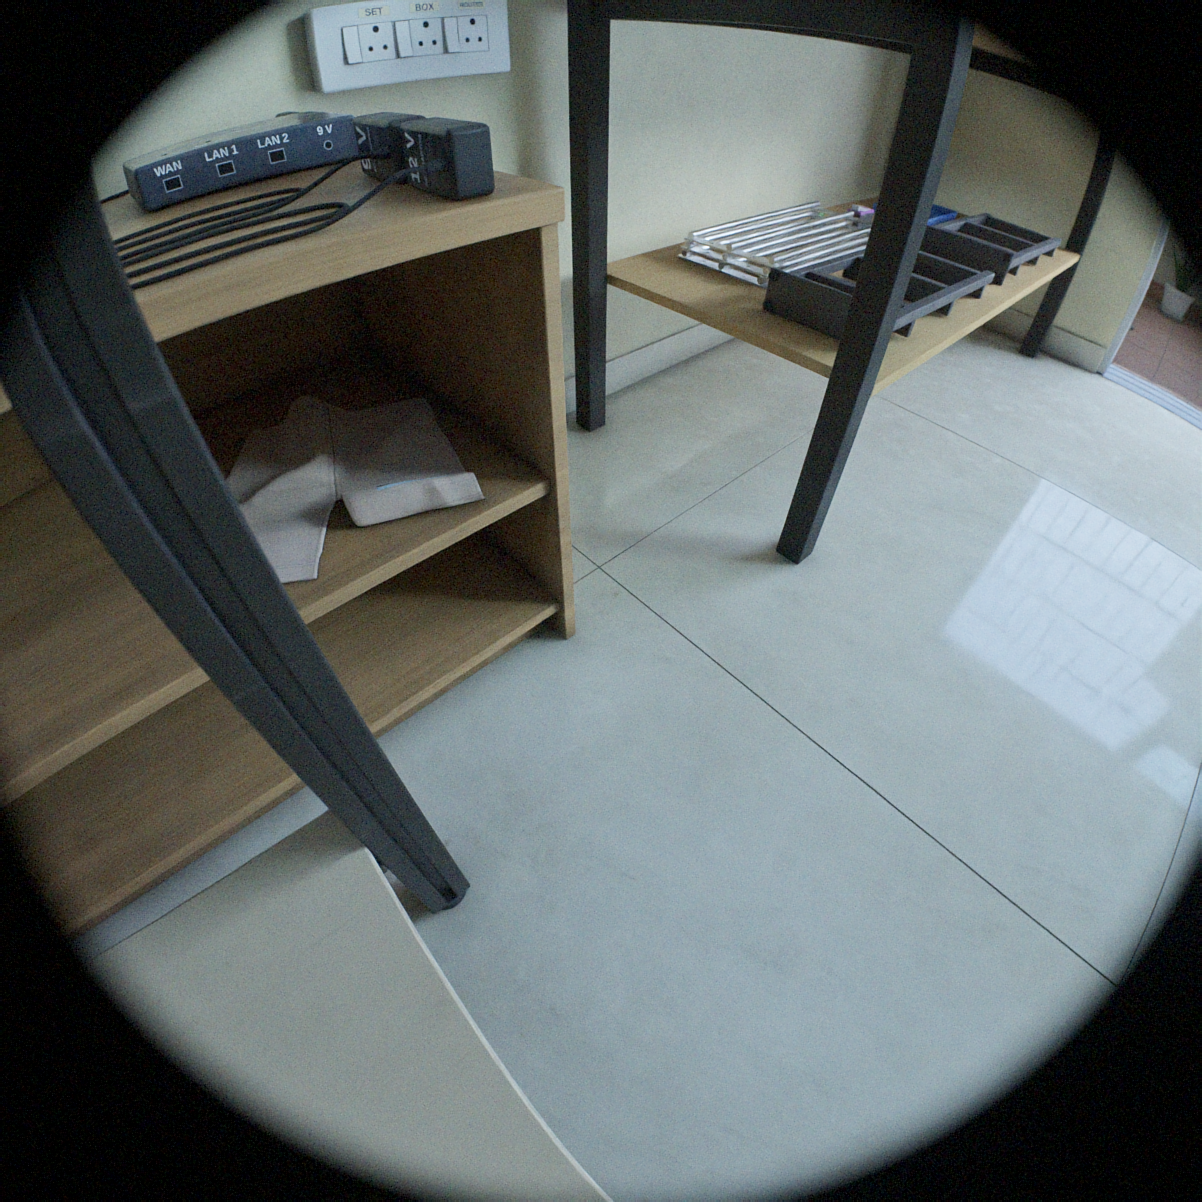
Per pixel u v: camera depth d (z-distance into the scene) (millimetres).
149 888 544
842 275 967
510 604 737
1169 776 643
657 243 1108
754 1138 424
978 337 1541
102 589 481
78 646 437
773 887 578
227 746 591
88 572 496
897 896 568
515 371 543
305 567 501
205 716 615
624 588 864
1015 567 906
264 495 553
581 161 810
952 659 779
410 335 684
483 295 519
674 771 667
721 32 906
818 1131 424
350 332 775
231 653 224
